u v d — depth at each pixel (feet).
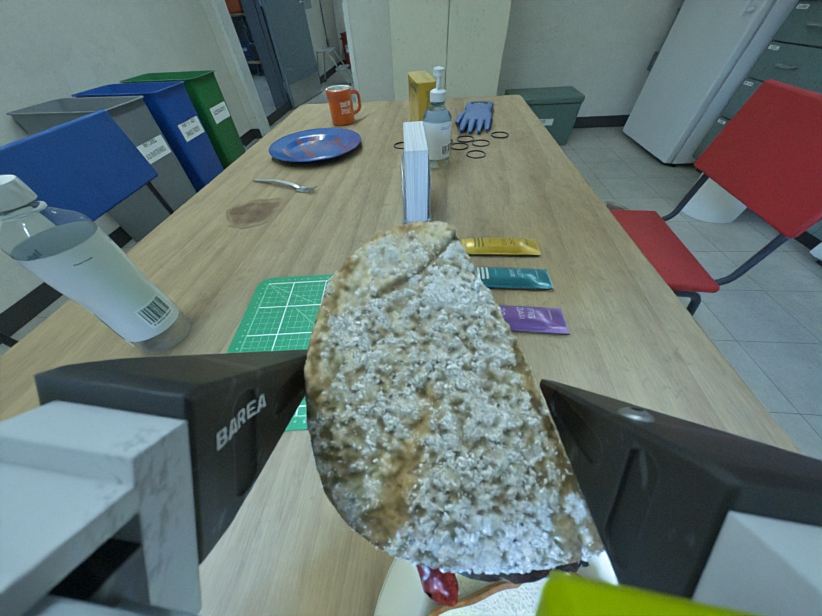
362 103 3.755
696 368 1.021
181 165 6.085
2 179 0.759
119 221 5.901
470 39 7.254
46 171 2.593
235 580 0.711
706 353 1.058
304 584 0.699
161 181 5.299
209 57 8.513
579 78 8.687
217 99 6.591
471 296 0.275
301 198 2.056
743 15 5.519
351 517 0.244
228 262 1.588
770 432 0.871
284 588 0.696
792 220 2.133
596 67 8.475
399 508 0.248
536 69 8.609
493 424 0.255
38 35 4.899
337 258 1.561
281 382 0.234
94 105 5.086
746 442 0.169
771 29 5.420
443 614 0.583
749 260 2.452
